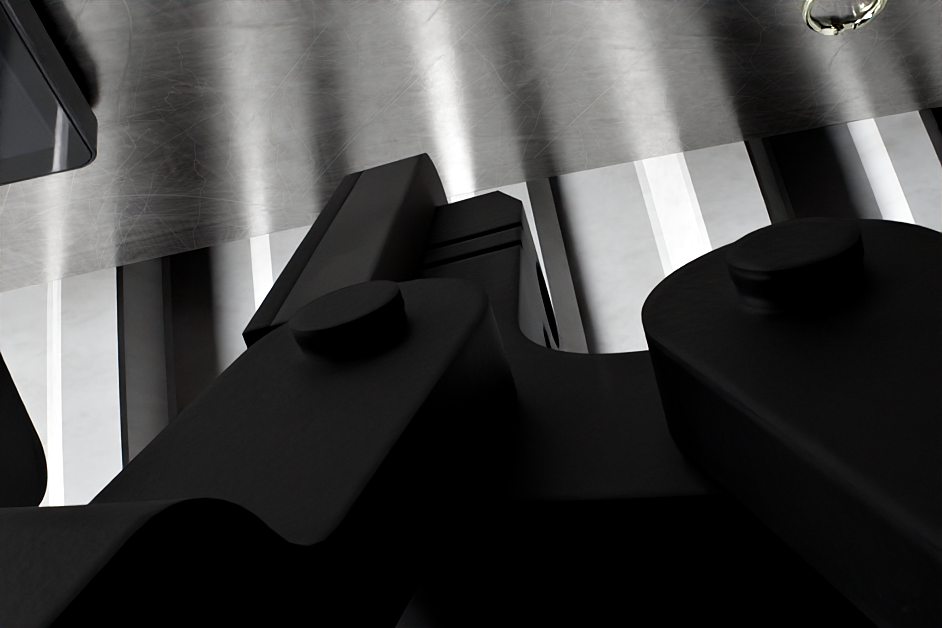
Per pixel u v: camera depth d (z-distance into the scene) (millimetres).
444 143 383
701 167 425
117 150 350
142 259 418
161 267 453
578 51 347
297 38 318
